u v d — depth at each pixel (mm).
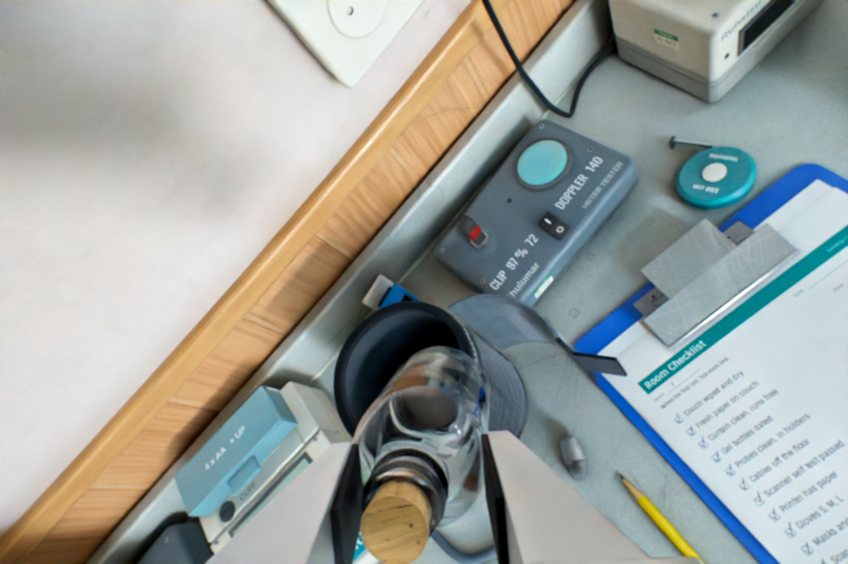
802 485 367
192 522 582
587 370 407
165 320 455
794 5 449
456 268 502
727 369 406
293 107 413
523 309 370
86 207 366
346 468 135
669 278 429
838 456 365
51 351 412
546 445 447
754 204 438
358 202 496
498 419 403
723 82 464
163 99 356
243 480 469
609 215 480
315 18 351
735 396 398
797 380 386
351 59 383
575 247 471
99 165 356
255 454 477
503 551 119
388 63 442
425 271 558
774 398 388
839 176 420
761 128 459
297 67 397
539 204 486
